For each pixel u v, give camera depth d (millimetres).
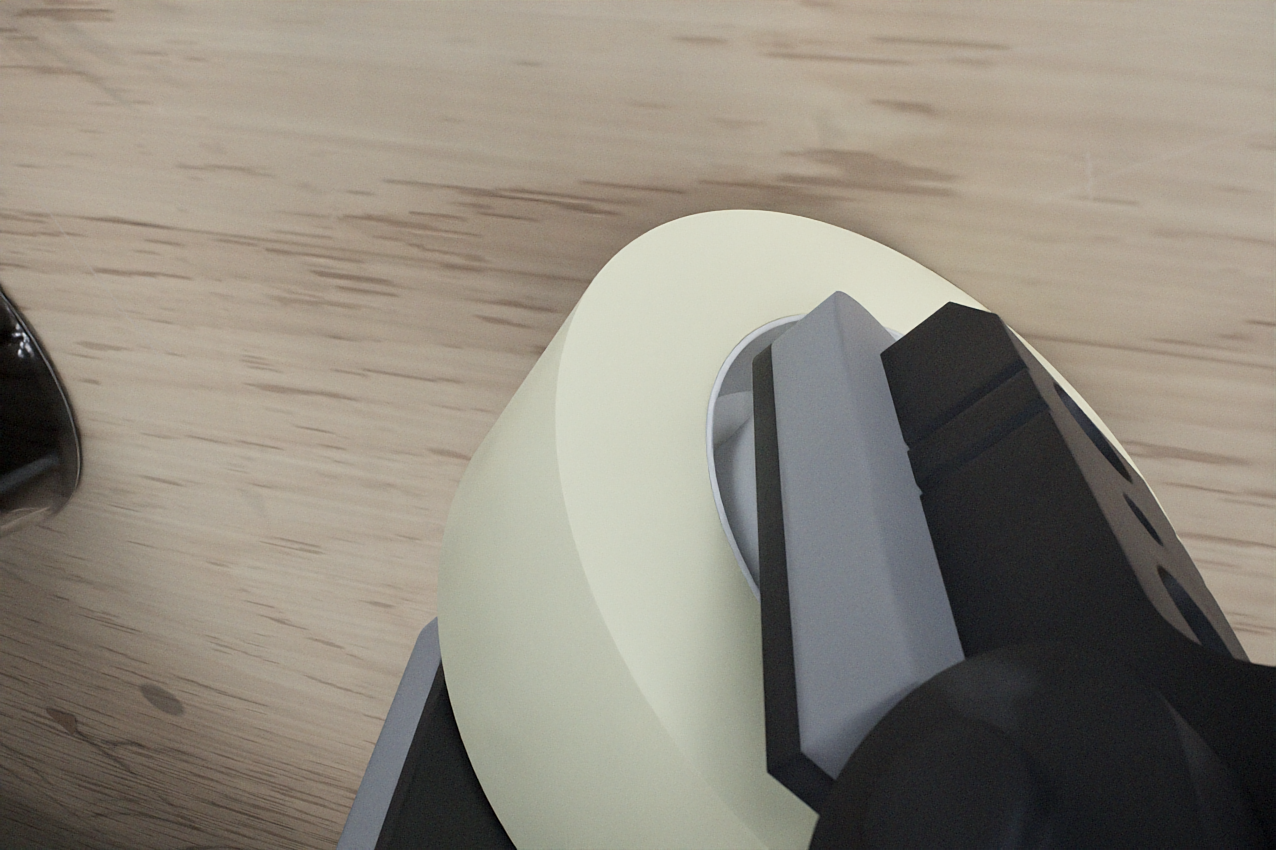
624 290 68
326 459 132
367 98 96
